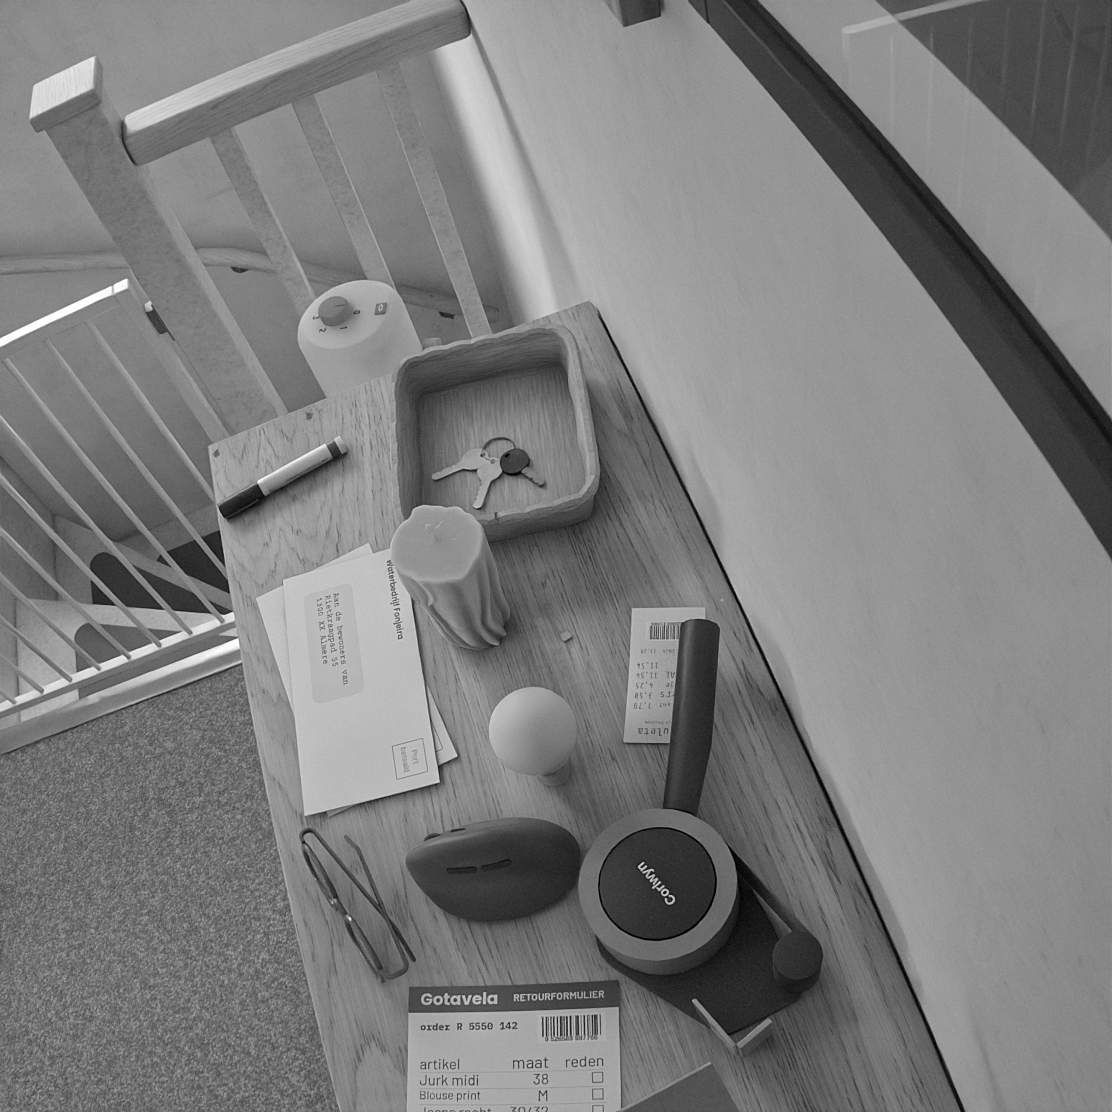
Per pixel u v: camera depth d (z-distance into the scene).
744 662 0.850
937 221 0.254
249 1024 1.615
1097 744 0.301
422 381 1.026
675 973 0.736
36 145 1.978
